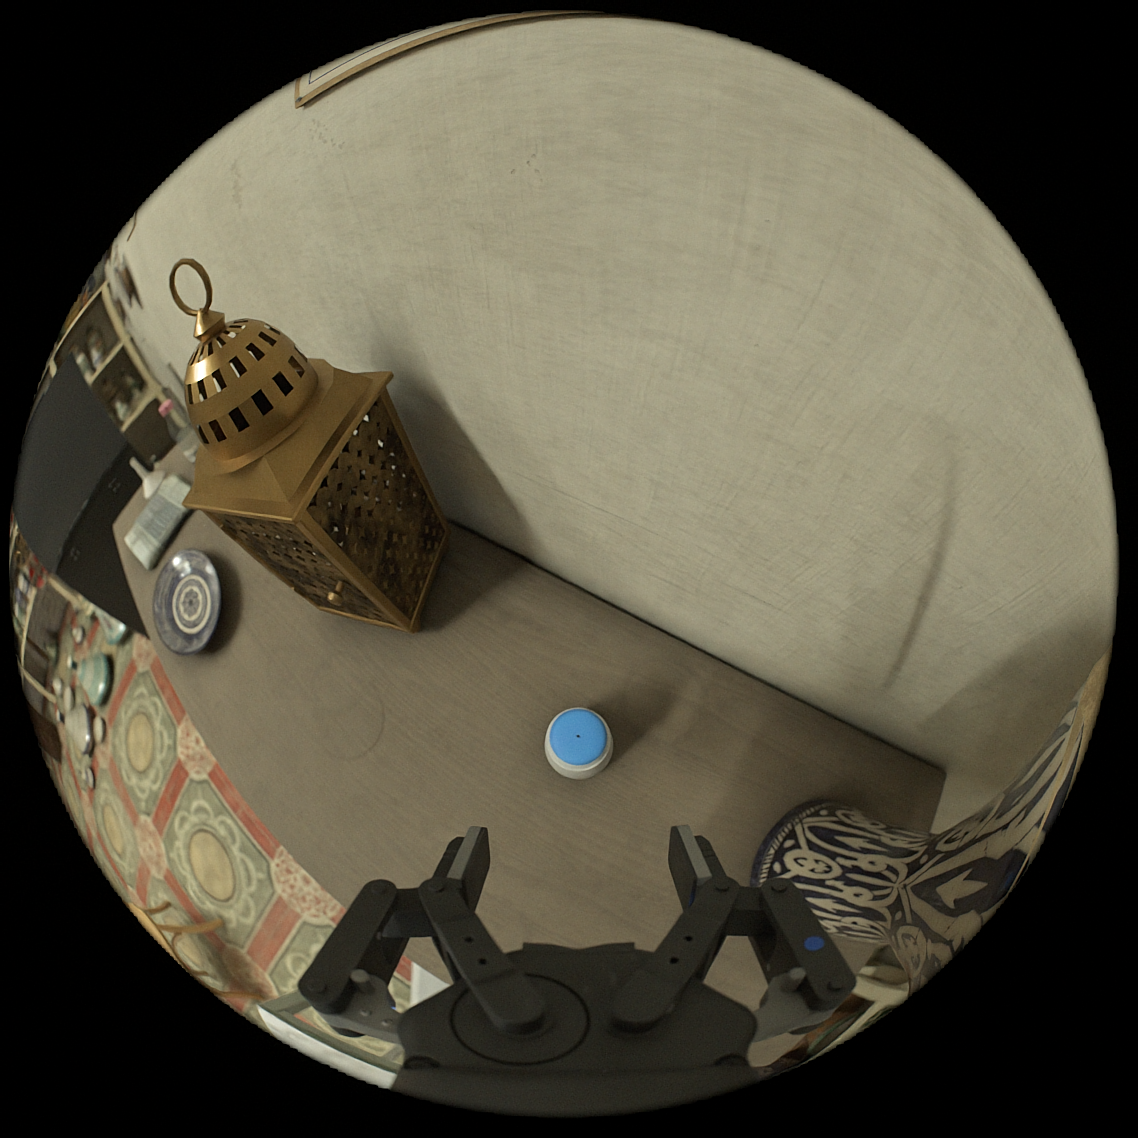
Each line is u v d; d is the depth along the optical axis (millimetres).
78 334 761
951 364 88
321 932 784
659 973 61
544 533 375
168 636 381
